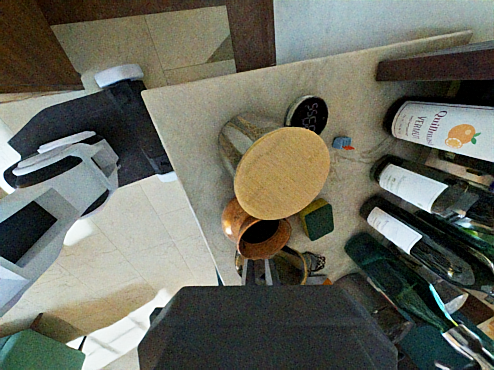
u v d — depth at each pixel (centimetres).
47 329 160.1
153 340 8.0
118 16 78.3
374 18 45.8
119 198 119.2
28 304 140.7
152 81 93.2
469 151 24.3
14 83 45.2
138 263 152.3
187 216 142.6
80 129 81.0
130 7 78.0
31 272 32.8
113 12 77.3
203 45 91.9
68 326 166.0
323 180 19.1
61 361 147.3
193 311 8.3
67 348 154.9
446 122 25.2
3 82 42.5
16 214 36.5
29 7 58.0
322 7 59.8
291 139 15.4
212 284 198.6
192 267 174.8
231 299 9.0
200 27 88.0
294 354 6.4
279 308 8.3
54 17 73.4
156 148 92.4
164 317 8.1
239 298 9.0
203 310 8.3
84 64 82.7
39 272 33.8
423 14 37.0
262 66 104.5
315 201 39.3
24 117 85.9
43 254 34.9
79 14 74.9
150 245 146.4
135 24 81.1
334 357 6.3
